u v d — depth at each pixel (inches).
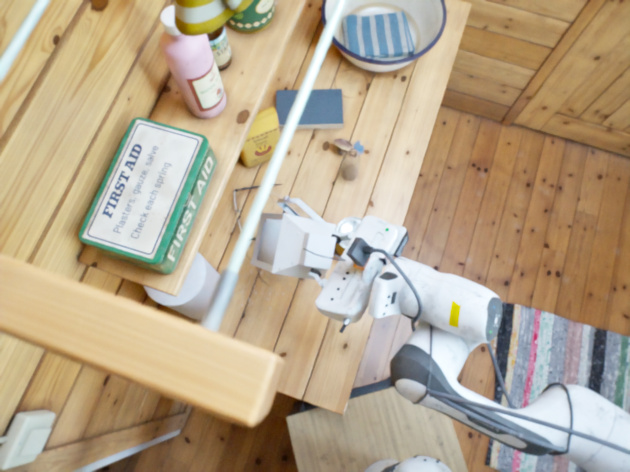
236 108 31.51
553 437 26.66
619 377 68.45
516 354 69.57
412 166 47.71
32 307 6.06
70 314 6.02
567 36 59.78
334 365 42.30
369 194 46.92
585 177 77.61
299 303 43.93
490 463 65.47
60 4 21.07
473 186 77.43
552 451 27.42
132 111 29.42
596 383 68.26
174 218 26.23
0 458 27.04
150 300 41.96
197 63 26.12
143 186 26.80
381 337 70.75
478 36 64.95
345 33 51.35
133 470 66.08
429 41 49.12
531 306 71.74
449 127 80.57
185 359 5.84
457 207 76.43
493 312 26.94
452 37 52.05
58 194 25.14
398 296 28.98
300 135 48.89
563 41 60.69
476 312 26.74
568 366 68.98
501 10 59.81
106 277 33.00
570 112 73.32
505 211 76.12
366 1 52.56
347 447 42.98
